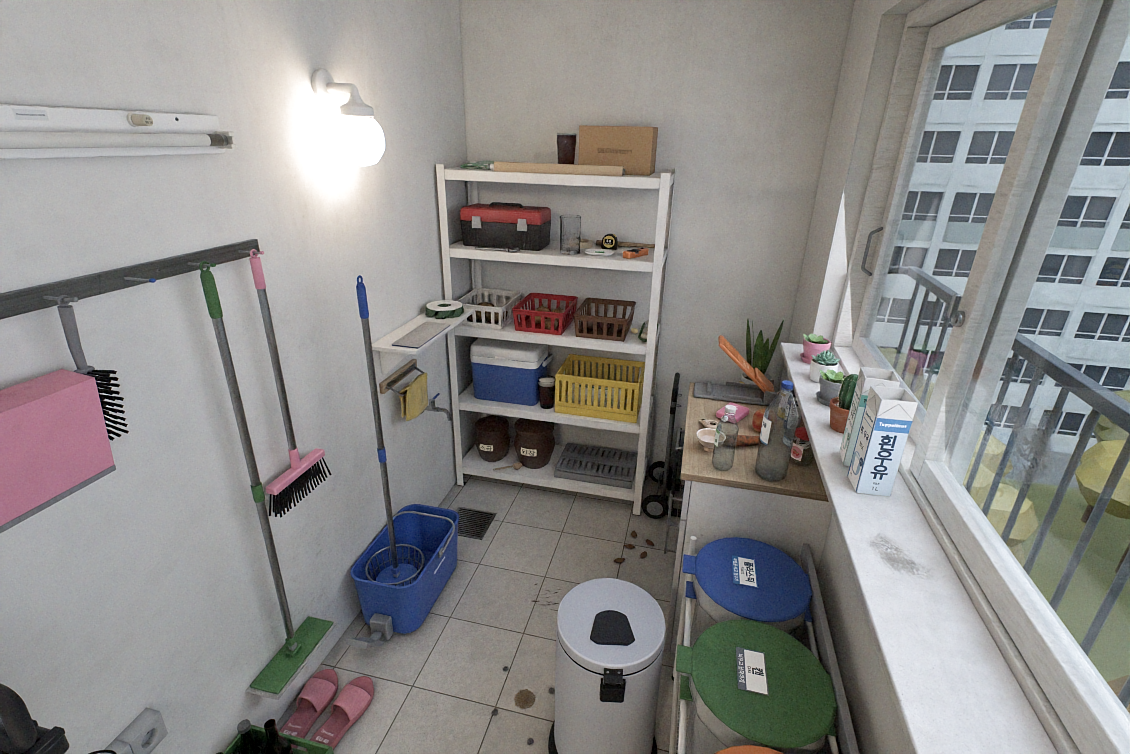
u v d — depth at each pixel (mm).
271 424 1614
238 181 1409
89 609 1172
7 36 939
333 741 1716
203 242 1331
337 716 1792
